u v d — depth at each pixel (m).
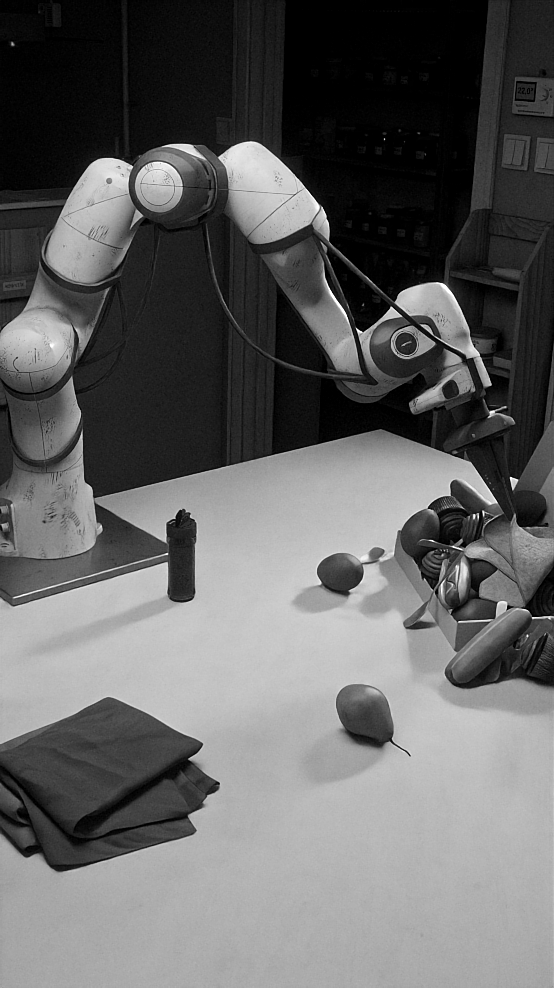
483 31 5.112
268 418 4.013
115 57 4.072
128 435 3.807
